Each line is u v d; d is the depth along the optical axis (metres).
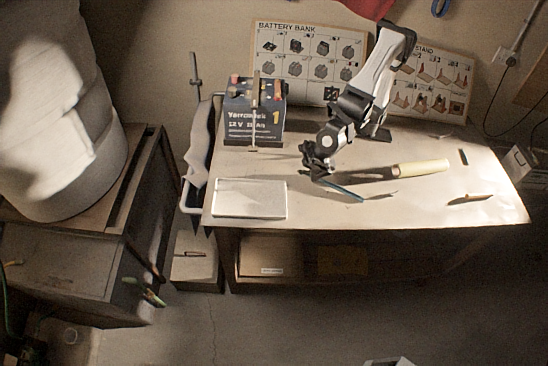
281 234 1.325
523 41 0.865
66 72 0.596
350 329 1.246
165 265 1.374
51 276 0.750
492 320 1.266
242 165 0.796
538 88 1.032
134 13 0.834
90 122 0.752
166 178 1.412
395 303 1.343
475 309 1.316
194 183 0.770
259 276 1.170
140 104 1.178
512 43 0.885
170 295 1.274
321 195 0.753
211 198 0.713
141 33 0.903
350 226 0.697
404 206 0.754
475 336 1.209
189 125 1.300
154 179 1.233
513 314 1.282
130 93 1.123
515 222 0.749
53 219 0.802
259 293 1.337
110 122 0.899
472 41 0.914
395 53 0.566
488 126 1.294
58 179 0.722
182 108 1.215
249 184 0.748
